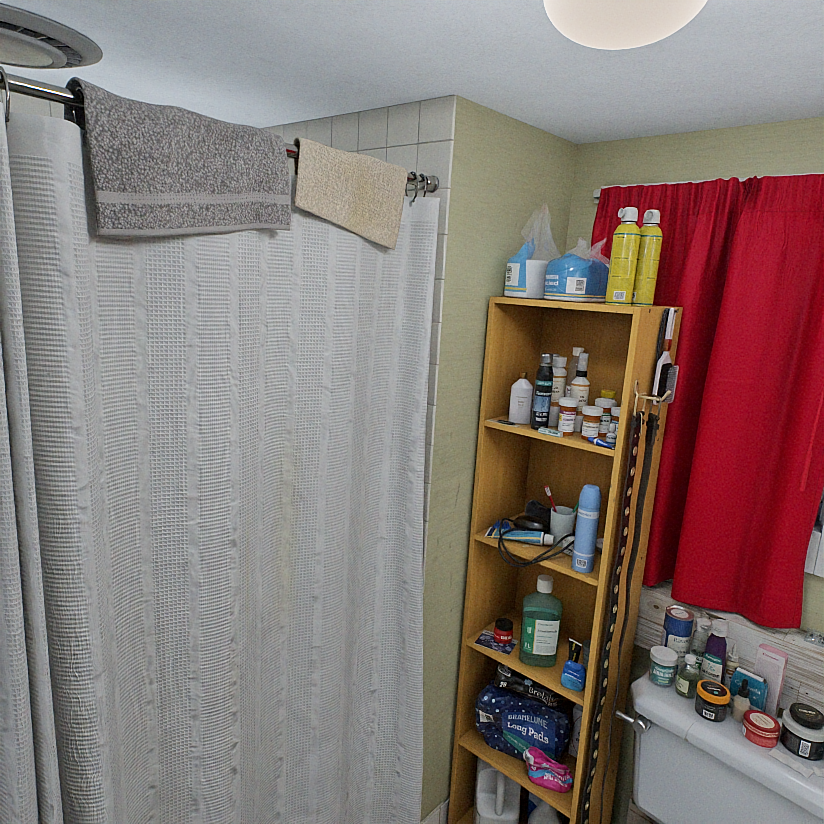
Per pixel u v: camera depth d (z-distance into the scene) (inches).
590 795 70.41
